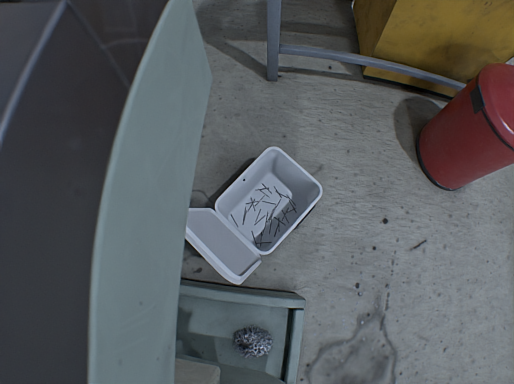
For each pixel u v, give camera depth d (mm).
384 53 839
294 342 681
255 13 1137
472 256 856
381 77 977
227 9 1149
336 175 941
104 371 58
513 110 508
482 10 553
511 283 820
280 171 901
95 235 62
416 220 898
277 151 777
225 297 714
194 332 731
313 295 848
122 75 64
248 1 1162
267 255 881
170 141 107
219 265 473
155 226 100
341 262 871
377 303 834
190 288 721
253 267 597
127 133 72
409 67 838
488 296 813
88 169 56
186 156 130
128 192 77
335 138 974
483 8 547
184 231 137
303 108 1004
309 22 1119
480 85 551
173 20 88
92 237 59
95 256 61
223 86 1033
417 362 769
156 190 98
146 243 92
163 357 107
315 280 859
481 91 547
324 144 969
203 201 926
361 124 987
